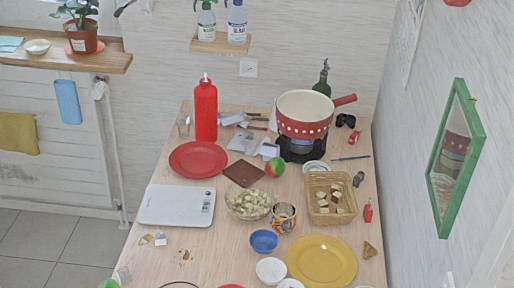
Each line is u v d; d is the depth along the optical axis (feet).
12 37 6.703
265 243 4.977
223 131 6.370
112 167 7.835
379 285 4.677
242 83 6.728
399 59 5.366
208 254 4.859
